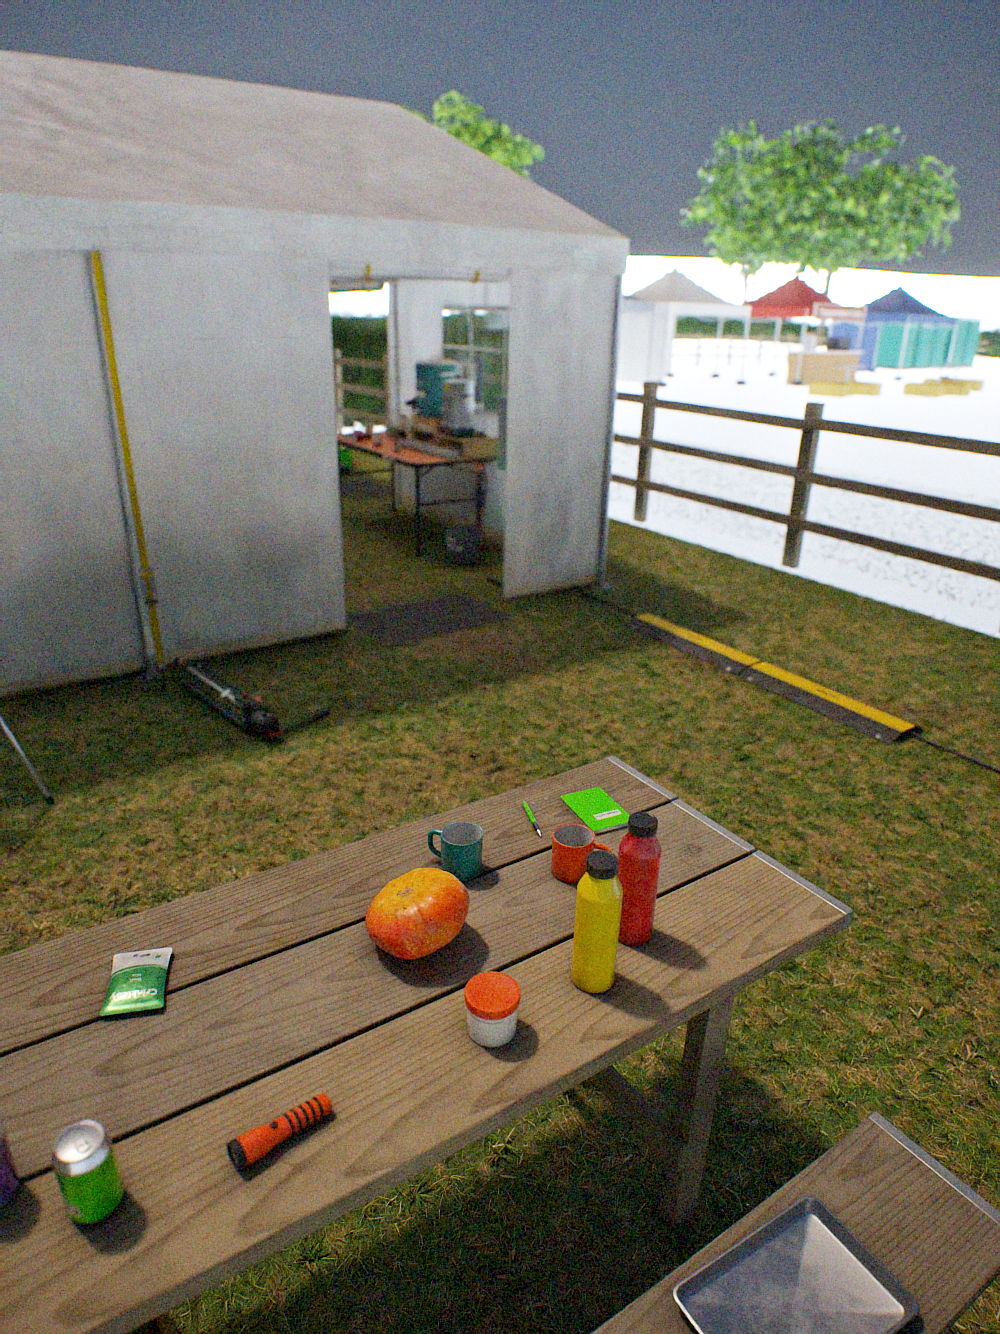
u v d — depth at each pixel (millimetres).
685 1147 1619
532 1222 1738
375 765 3514
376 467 10171
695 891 1608
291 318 4151
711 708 4084
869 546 5761
